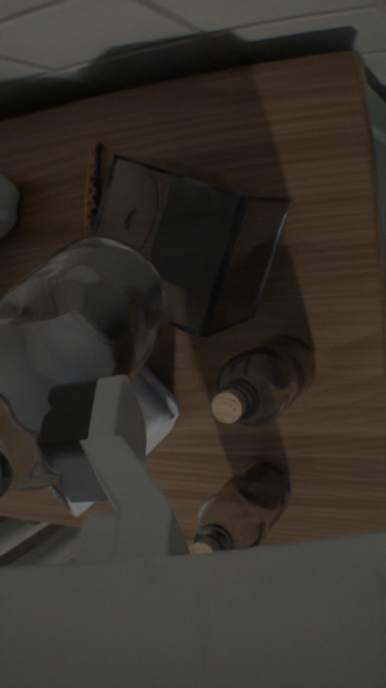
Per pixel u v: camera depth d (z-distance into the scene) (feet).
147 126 1.414
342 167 1.263
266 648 0.239
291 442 1.406
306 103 1.268
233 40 1.311
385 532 0.269
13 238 1.608
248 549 0.281
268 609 0.251
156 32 1.211
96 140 1.470
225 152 1.354
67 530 3.358
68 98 1.697
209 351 1.447
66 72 1.431
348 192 1.268
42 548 3.158
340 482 1.376
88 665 0.248
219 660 0.239
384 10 1.135
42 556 3.115
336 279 1.308
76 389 0.420
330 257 1.306
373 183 1.249
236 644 0.243
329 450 1.374
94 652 0.252
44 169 1.538
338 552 0.265
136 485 0.348
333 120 1.253
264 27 1.231
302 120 1.278
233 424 1.453
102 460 0.368
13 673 0.251
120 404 0.405
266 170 1.327
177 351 1.478
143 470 0.356
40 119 1.520
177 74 1.570
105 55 1.334
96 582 0.279
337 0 1.078
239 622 0.250
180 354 1.476
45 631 0.263
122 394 0.413
